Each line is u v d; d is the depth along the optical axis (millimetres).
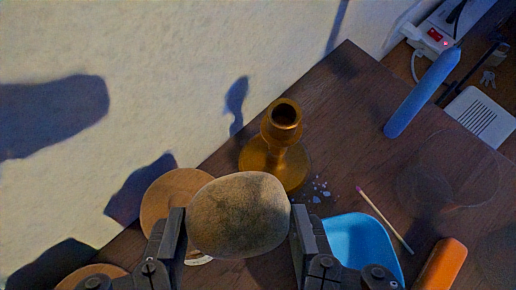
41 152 228
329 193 428
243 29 308
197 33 265
